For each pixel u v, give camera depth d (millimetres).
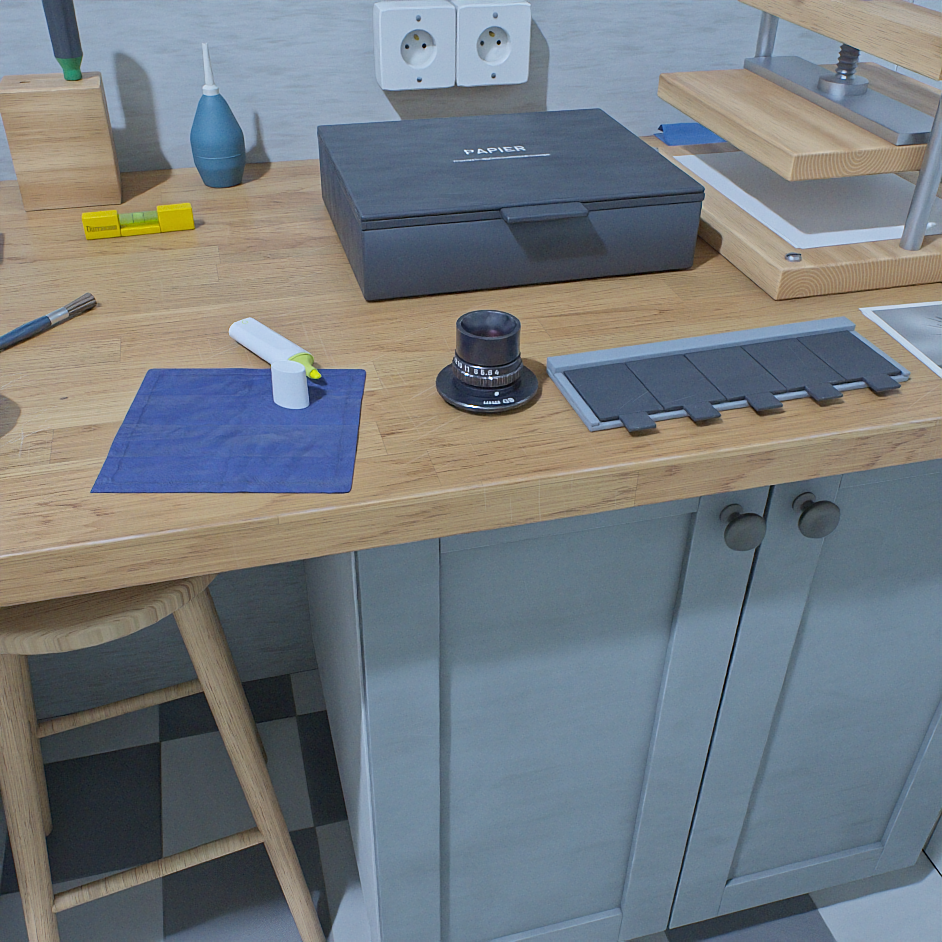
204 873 1304
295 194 1043
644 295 855
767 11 978
